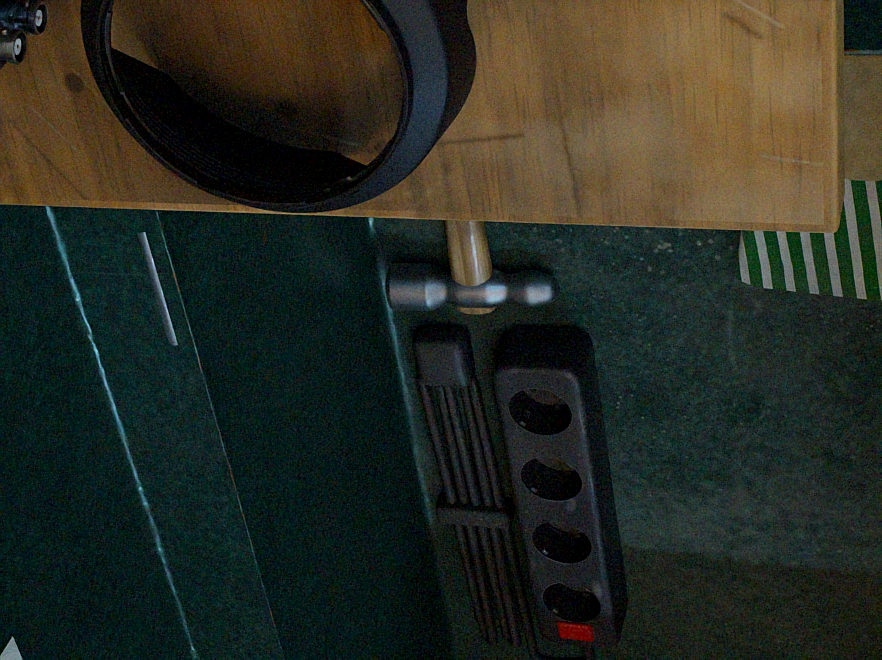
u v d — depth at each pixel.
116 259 0.878
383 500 1.197
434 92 0.452
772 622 1.224
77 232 0.878
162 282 0.874
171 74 0.528
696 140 0.476
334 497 1.108
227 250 0.936
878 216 0.957
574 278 1.099
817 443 1.111
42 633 0.915
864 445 1.098
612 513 1.195
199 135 0.520
